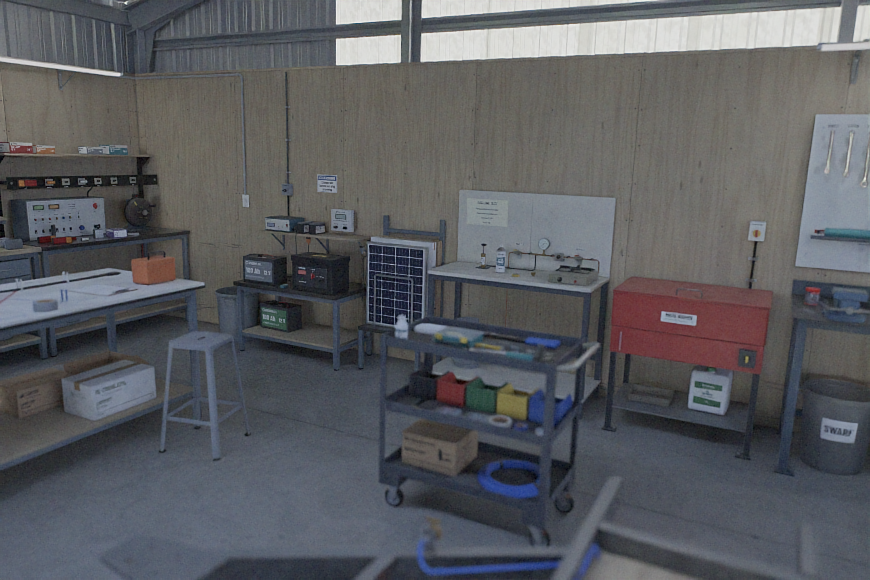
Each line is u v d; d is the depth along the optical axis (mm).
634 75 4463
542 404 3062
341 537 3046
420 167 5313
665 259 4567
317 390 4901
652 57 4393
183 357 5582
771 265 4273
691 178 4406
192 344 3717
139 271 4028
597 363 4849
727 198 4326
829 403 3733
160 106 6508
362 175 5575
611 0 4686
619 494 2481
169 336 6187
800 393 3902
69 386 3752
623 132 4556
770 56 4084
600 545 2177
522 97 4839
